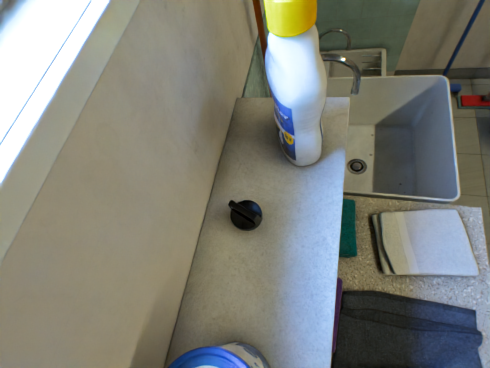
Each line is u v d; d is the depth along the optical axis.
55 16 0.212
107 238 0.254
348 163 1.327
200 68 0.397
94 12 0.201
